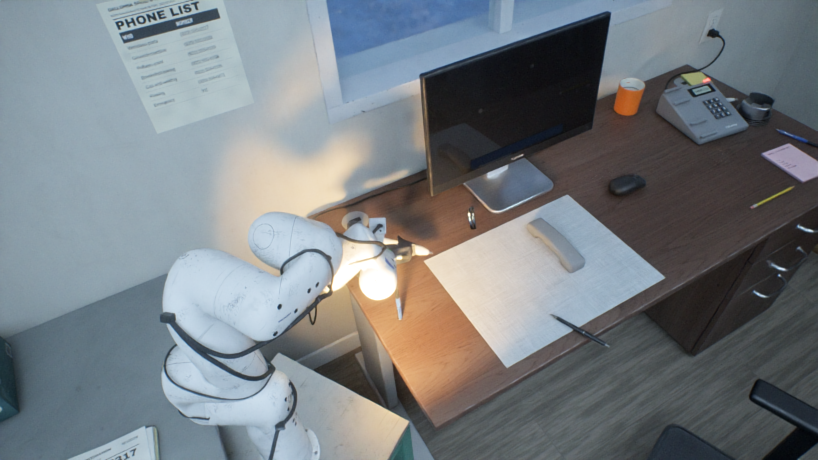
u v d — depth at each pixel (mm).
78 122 1050
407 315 1238
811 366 1893
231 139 1239
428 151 1267
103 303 1306
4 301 1207
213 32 1071
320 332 1877
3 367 1143
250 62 1148
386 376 1657
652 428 1767
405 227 1437
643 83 1701
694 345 1883
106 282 1311
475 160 1361
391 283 1035
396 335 1201
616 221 1415
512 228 1410
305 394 1219
